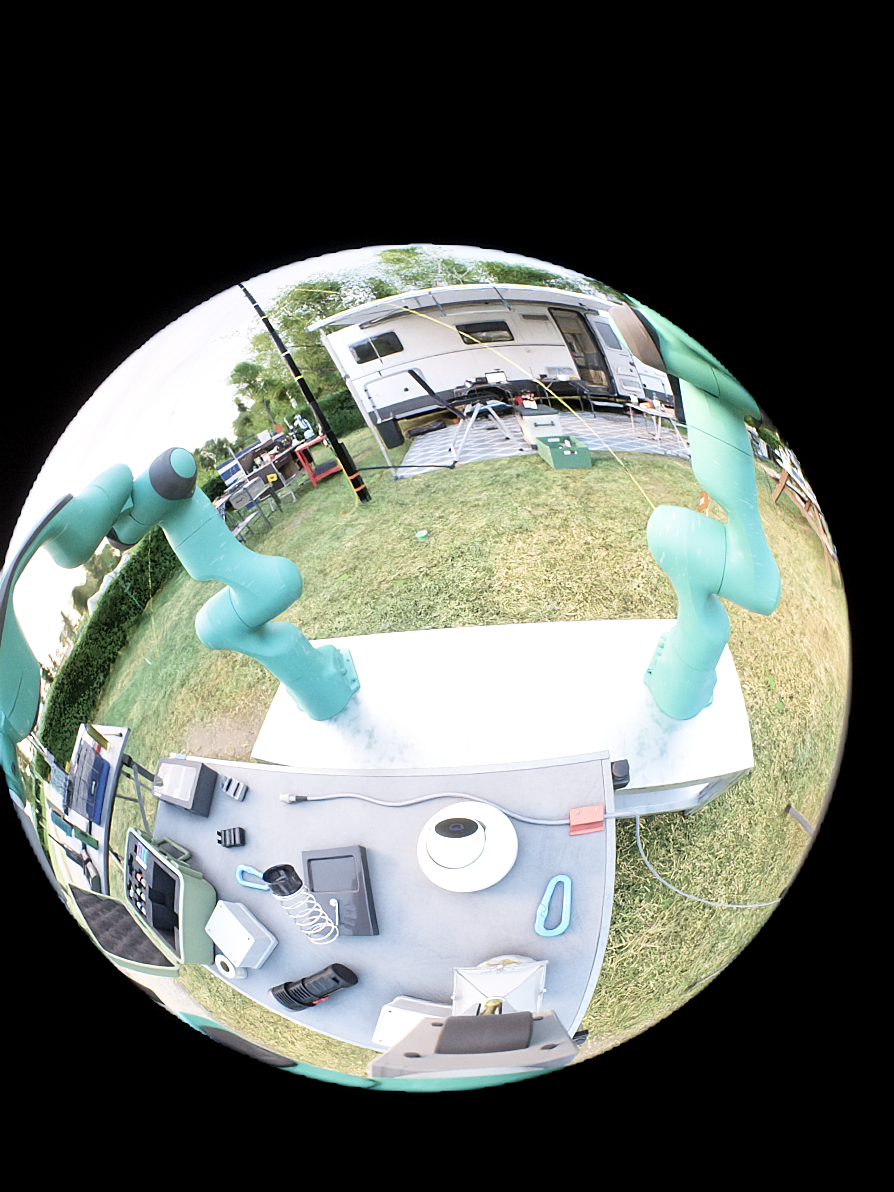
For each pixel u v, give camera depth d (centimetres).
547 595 136.7
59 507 9.4
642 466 191.4
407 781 42.8
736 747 39.7
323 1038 39.9
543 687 66.1
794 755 44.8
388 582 179.6
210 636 56.4
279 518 356.1
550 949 23.0
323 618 178.1
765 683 70.2
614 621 69.0
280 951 29.6
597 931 22.3
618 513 156.8
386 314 215.4
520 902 28.5
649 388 251.9
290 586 56.6
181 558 45.6
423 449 349.0
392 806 41.2
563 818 33.1
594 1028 22.5
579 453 197.2
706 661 38.2
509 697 67.5
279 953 29.3
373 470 346.2
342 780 45.9
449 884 30.2
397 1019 17.3
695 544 28.0
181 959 20.1
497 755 60.9
